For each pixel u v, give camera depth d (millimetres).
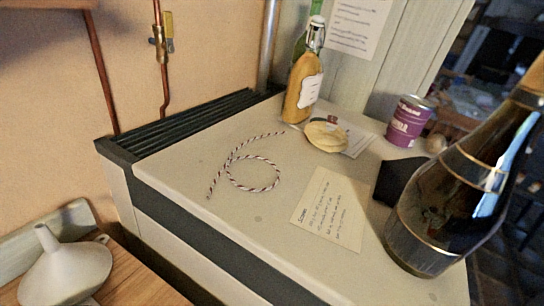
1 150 315
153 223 431
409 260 293
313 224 340
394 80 664
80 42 341
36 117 332
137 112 461
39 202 378
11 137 318
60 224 400
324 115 640
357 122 652
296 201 371
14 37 284
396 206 311
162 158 392
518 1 4058
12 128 315
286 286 310
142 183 382
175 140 441
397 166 501
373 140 583
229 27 580
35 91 320
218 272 390
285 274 296
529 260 1808
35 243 378
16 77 299
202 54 541
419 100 554
